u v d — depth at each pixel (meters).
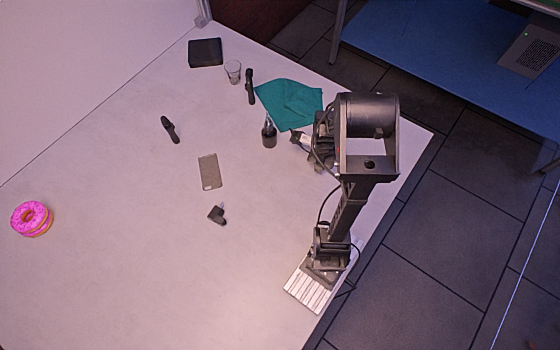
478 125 2.053
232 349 0.837
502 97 1.866
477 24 2.152
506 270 1.643
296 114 1.178
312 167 1.077
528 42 1.787
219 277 0.922
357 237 0.964
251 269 0.929
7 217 1.025
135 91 1.252
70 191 1.061
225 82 1.260
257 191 1.042
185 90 1.247
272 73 1.275
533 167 1.906
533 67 1.865
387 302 1.590
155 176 1.078
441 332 1.523
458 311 1.562
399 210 1.807
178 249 0.962
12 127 1.004
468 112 2.102
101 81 1.177
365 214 0.996
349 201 0.504
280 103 1.203
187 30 1.391
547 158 1.931
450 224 1.762
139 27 1.185
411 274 1.647
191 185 1.059
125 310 0.888
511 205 1.802
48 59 0.982
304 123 1.147
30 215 0.996
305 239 0.965
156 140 1.144
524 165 1.914
